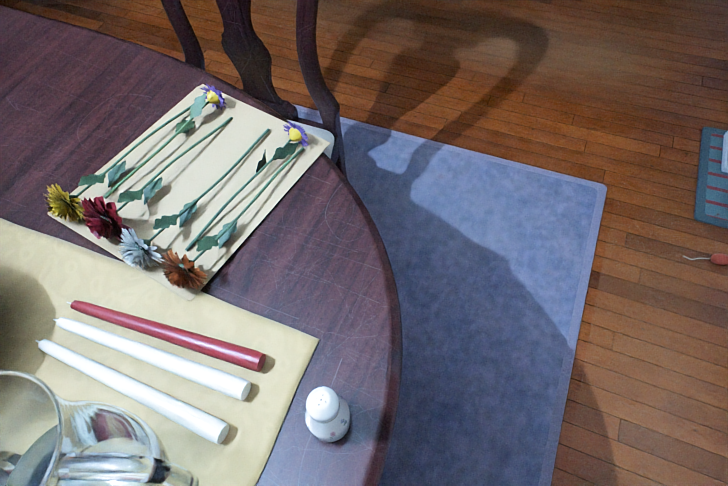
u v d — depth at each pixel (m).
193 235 0.661
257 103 0.799
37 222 0.689
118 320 0.585
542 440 1.217
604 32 2.038
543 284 1.439
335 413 0.465
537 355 1.329
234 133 0.761
